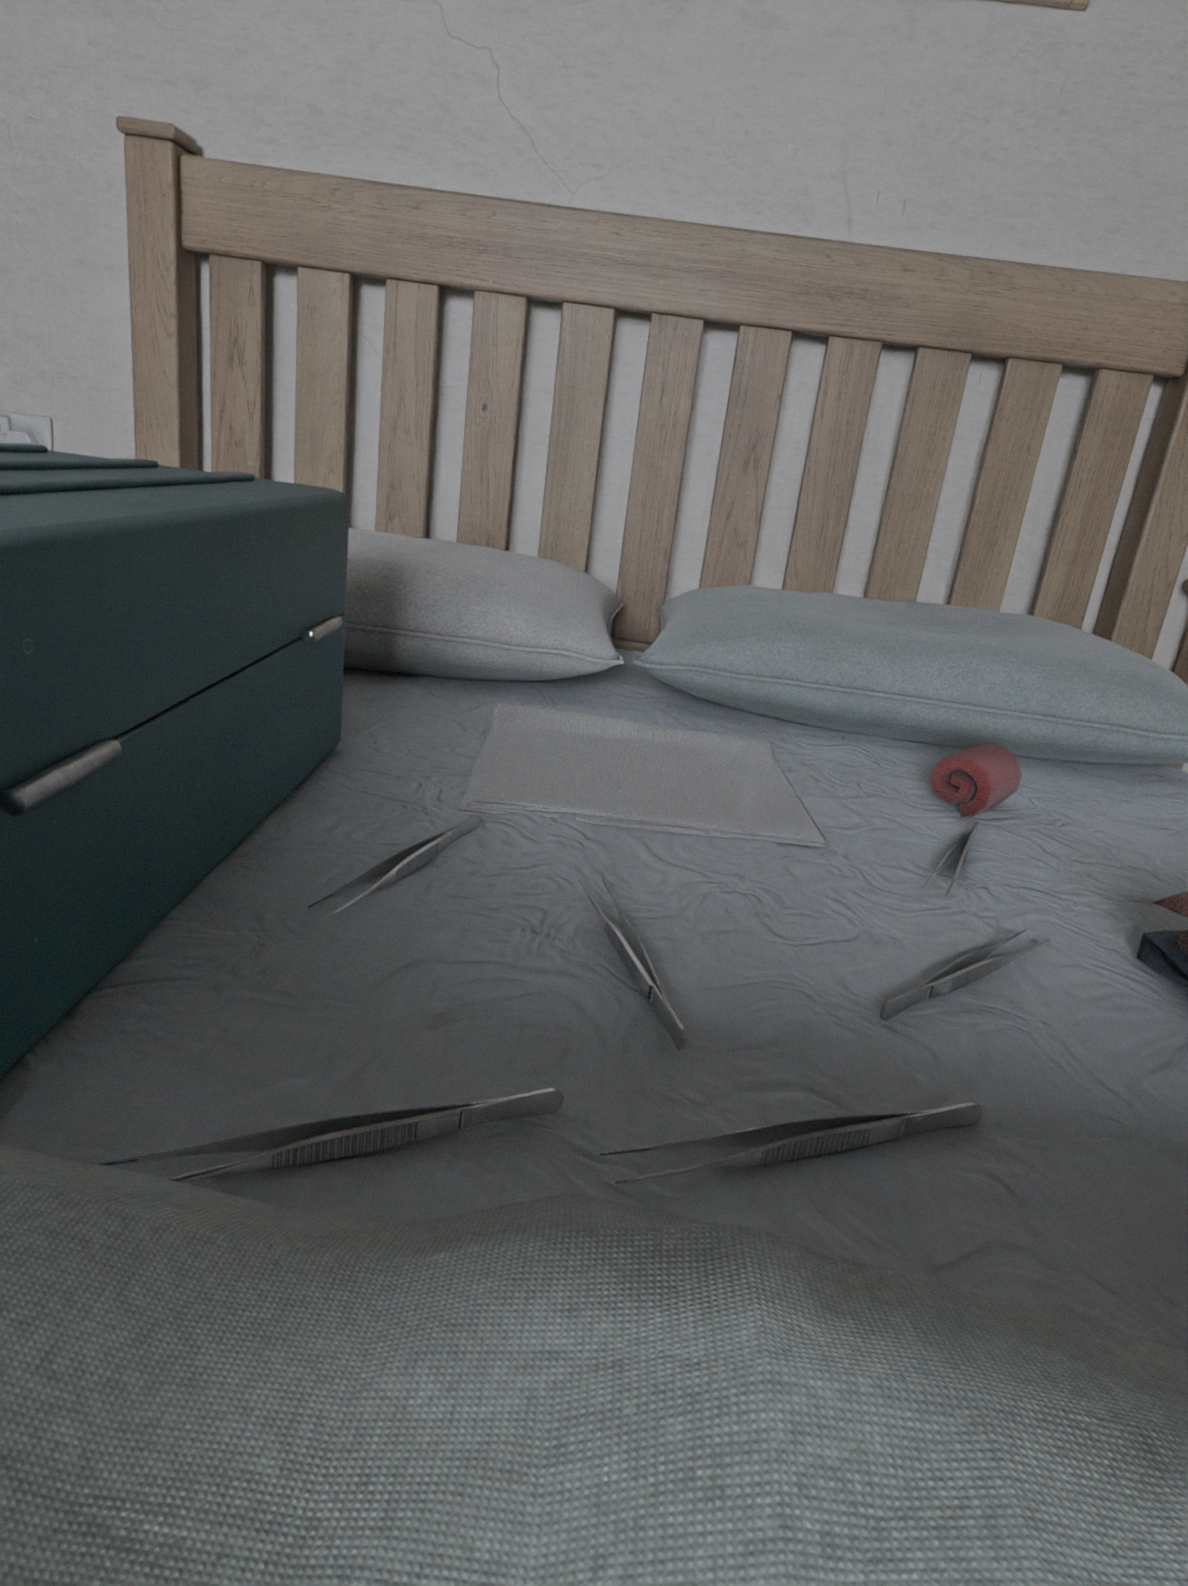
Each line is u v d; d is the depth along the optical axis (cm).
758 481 139.3
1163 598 139.0
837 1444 13.5
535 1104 40.1
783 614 108.3
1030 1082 47.6
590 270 131.5
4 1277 15.8
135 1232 17.5
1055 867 76.7
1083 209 132.3
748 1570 12.4
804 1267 16.8
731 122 131.4
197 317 142.5
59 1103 37.9
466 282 132.7
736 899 63.6
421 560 108.6
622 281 131.6
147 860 47.3
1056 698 101.3
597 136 132.8
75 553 37.7
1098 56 127.1
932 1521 12.8
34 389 146.9
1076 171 131.0
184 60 132.8
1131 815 93.2
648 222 129.3
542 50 130.1
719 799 80.9
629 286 131.8
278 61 132.2
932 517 139.5
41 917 38.5
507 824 70.5
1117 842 84.7
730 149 132.4
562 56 130.2
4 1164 19.0
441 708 99.1
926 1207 38.2
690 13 128.0
